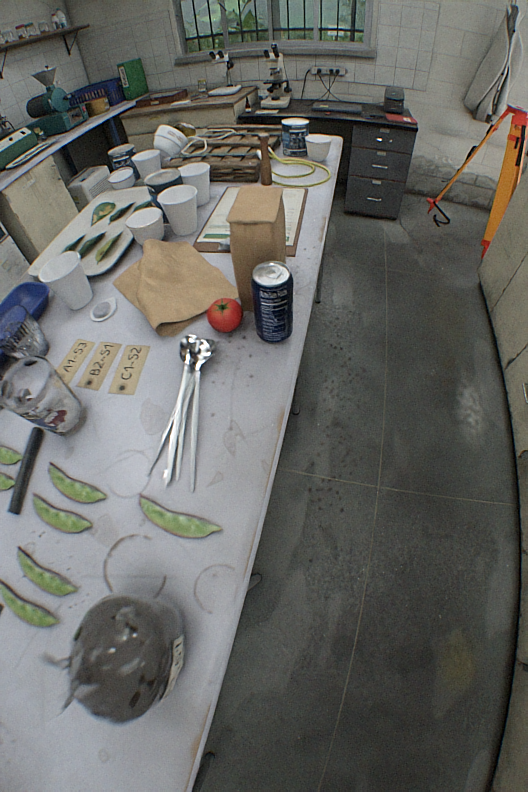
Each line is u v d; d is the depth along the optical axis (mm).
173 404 453
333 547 1100
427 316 1683
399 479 1219
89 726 223
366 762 647
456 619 896
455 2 1165
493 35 1250
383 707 758
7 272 1507
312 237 654
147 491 385
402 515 1139
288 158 904
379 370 1511
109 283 620
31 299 615
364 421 1373
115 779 188
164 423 437
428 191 2432
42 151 1441
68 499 380
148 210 654
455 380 1448
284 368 474
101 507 374
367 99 1940
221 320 482
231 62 1783
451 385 1435
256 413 437
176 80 2064
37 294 610
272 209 405
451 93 1701
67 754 199
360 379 1490
